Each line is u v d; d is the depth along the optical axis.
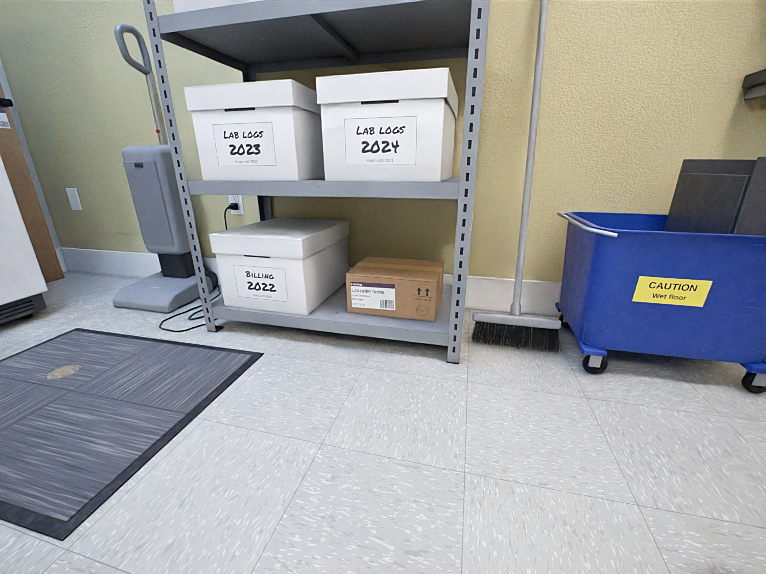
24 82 1.600
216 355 1.054
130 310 1.402
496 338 1.126
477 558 0.508
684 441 0.722
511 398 0.865
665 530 0.543
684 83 1.019
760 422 0.772
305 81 1.288
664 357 1.046
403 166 0.884
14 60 1.572
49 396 0.859
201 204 1.586
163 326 1.260
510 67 1.115
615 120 1.094
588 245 0.908
